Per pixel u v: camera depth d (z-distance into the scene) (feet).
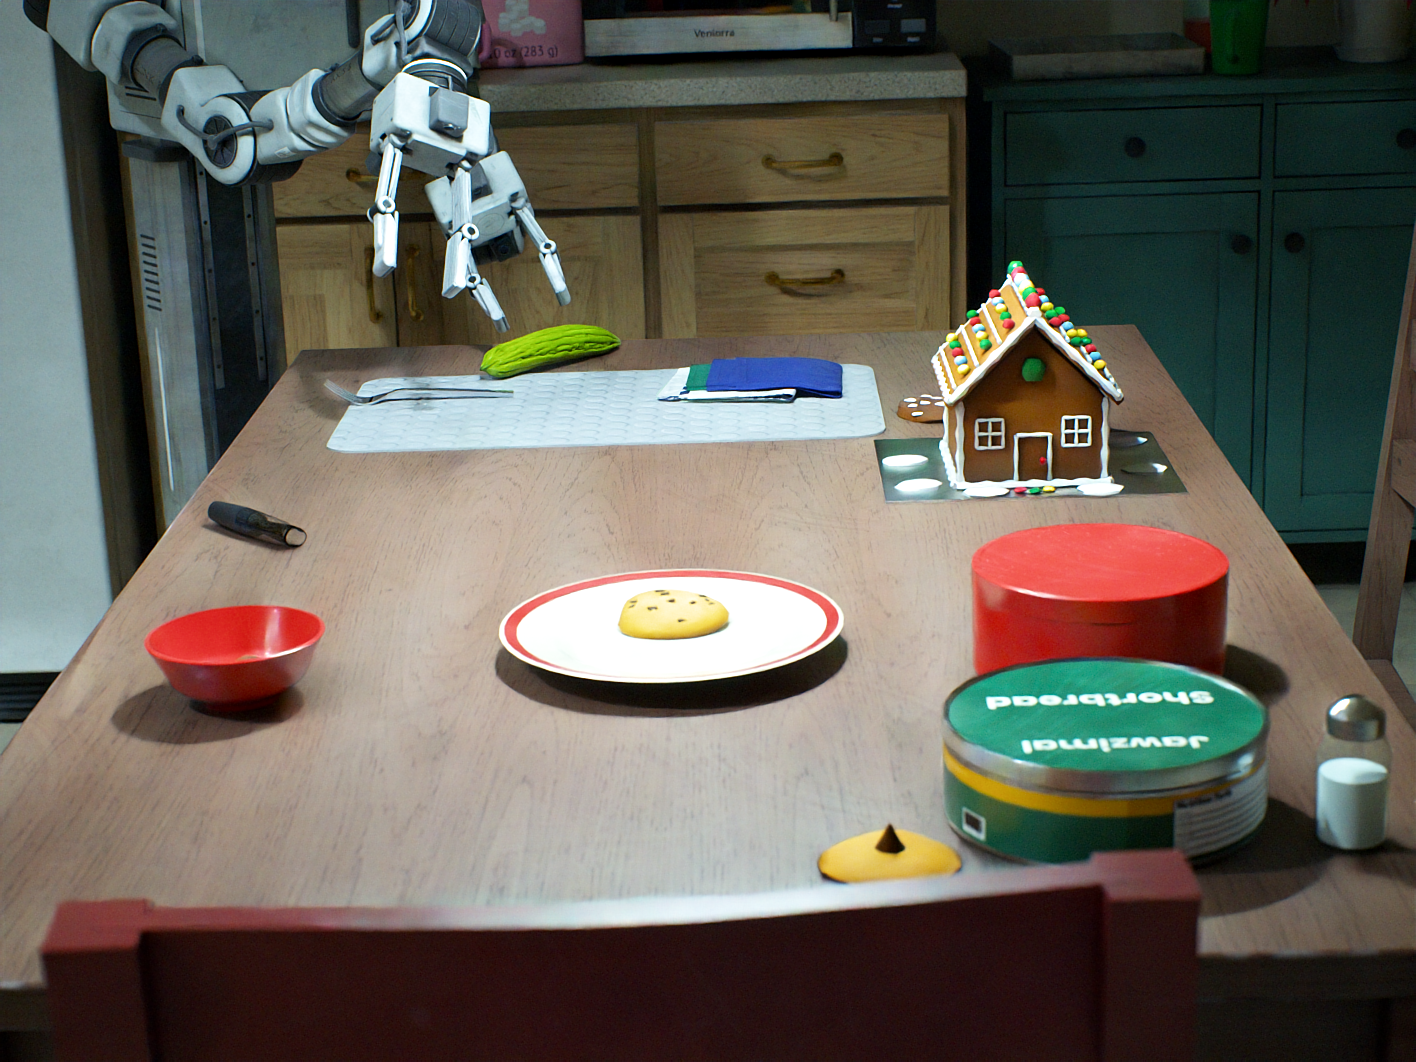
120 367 12.388
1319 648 5.723
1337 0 12.999
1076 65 12.686
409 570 6.512
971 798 4.729
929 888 3.062
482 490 7.207
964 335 7.251
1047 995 3.095
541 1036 3.041
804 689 5.585
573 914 3.027
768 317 12.199
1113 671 5.058
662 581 6.161
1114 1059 3.115
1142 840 4.585
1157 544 5.708
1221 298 12.849
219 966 3.039
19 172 11.510
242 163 8.608
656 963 3.016
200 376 10.364
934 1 12.275
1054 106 12.576
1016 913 3.057
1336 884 4.545
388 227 7.649
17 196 11.542
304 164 12.014
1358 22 12.913
